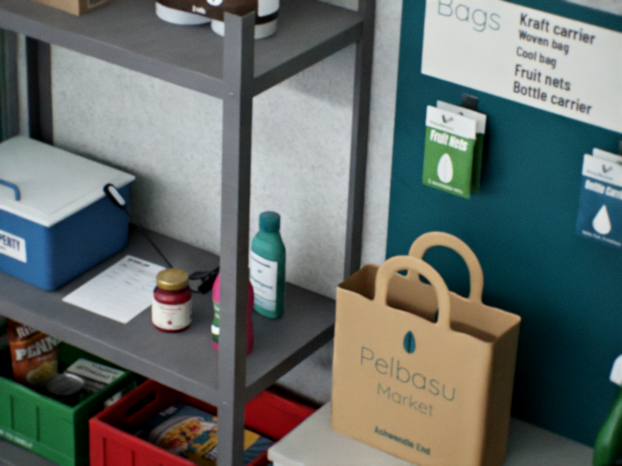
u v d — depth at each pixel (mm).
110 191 3563
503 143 3182
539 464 3275
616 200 3014
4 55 3798
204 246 3715
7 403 3710
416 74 3232
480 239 3289
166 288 3385
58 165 3662
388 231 3404
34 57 3768
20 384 3806
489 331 3186
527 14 3056
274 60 3059
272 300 3463
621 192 3006
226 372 3226
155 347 3382
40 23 3168
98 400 3653
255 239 3442
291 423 3676
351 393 3282
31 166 3653
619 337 3197
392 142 3340
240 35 2916
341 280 3538
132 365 3366
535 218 3203
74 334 3426
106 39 3110
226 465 3318
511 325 3156
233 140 3010
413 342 3152
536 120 3125
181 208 3711
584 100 3056
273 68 3032
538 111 3116
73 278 3584
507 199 3222
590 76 3032
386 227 3424
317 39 3145
